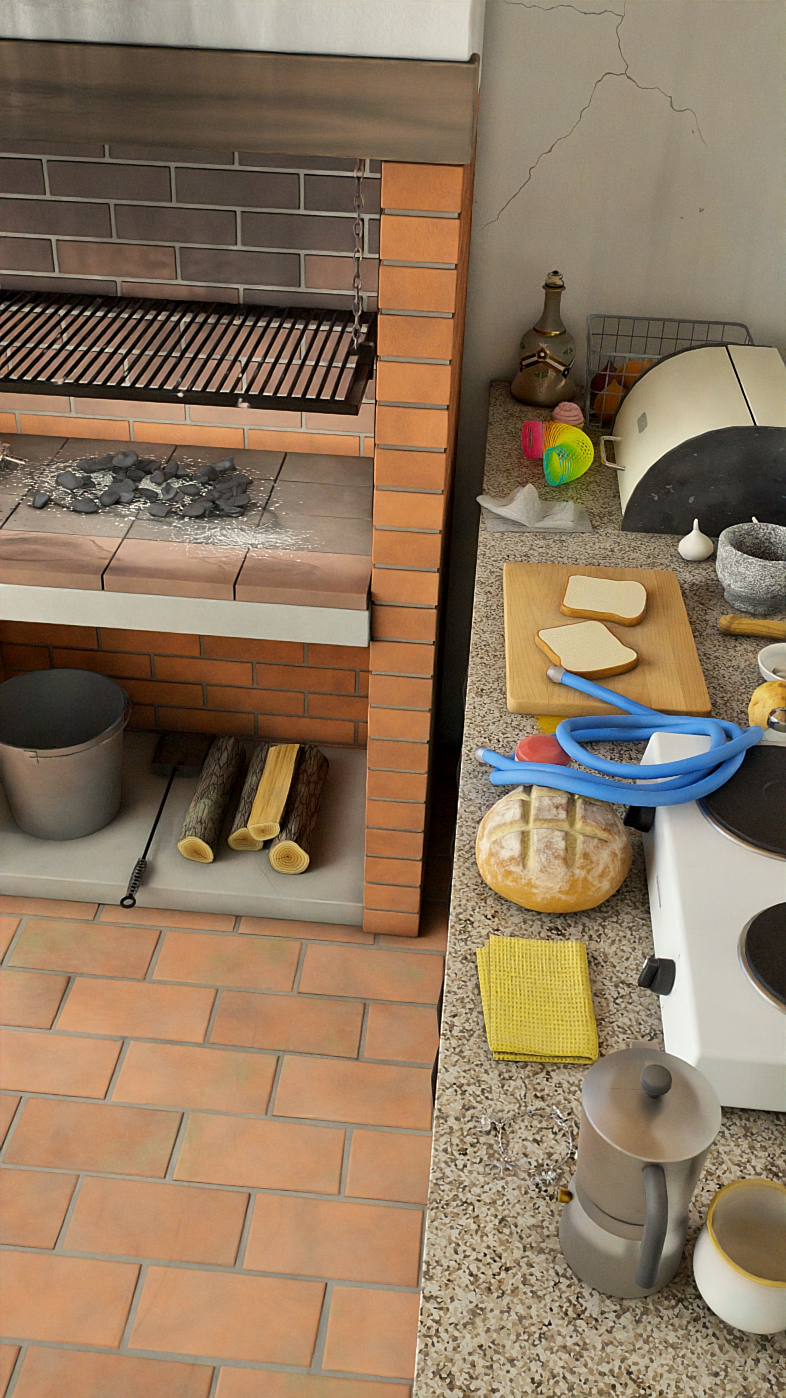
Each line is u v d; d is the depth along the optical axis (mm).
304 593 2076
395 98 1651
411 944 2508
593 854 1258
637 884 1326
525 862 1260
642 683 1601
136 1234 1976
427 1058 2278
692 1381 902
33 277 2378
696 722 1459
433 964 2465
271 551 2175
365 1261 1951
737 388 2024
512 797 1322
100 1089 2196
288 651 2796
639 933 1267
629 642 1681
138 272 2355
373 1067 2256
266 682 2848
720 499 1950
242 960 2457
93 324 2418
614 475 2169
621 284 2400
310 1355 1830
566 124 2253
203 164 2243
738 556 1743
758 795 1319
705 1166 1048
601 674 1601
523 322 2457
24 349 2458
